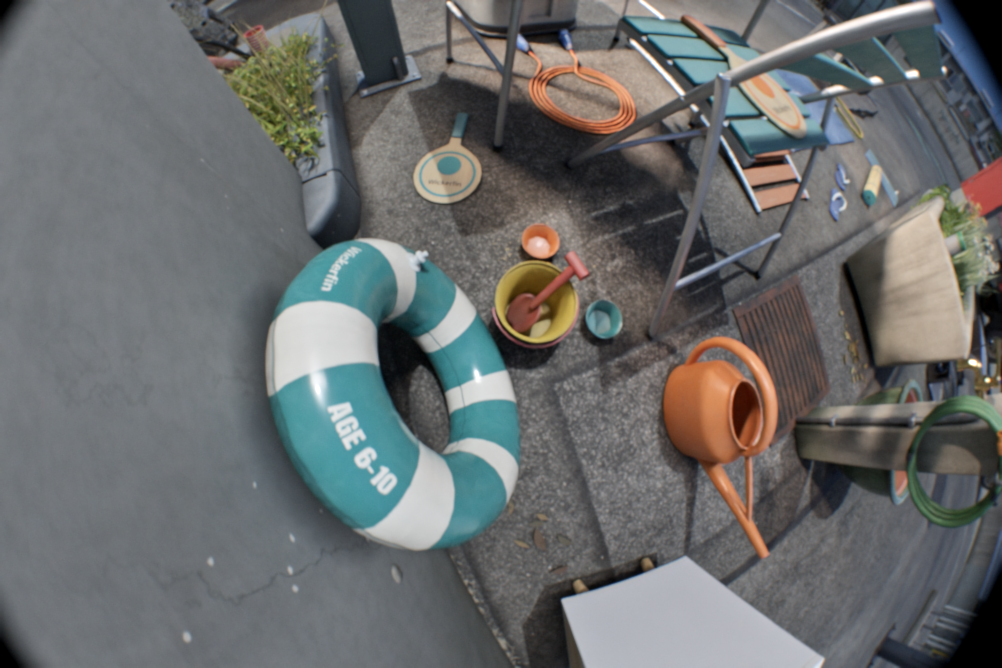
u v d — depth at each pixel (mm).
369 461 276
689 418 575
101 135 106
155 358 164
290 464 294
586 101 860
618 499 654
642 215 780
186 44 210
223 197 313
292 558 220
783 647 159
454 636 414
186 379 193
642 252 760
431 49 926
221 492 183
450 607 476
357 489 267
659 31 352
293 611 178
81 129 81
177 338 195
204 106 281
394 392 709
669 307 733
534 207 785
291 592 191
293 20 846
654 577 487
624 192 793
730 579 583
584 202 787
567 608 475
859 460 395
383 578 344
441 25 964
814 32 861
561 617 596
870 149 924
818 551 557
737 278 745
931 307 328
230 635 107
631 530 637
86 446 80
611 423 687
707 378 544
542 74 877
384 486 279
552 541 640
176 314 200
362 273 375
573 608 470
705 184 374
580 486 663
